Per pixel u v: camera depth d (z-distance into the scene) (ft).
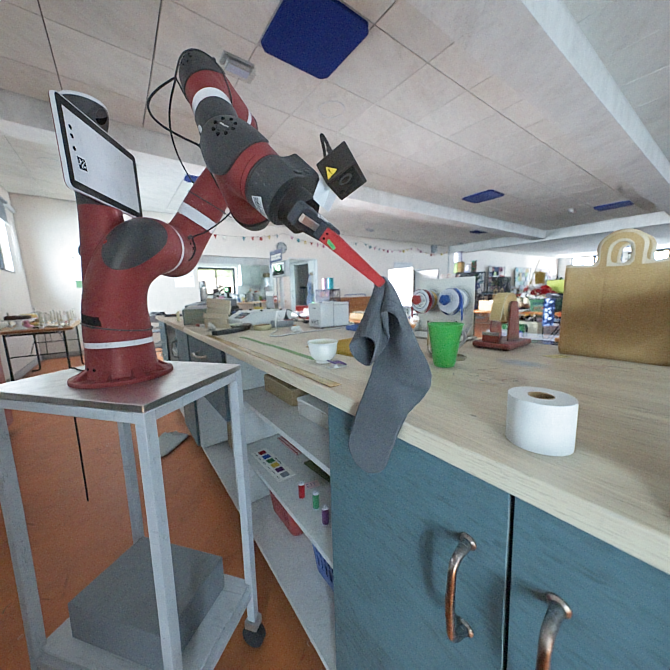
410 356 1.265
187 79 2.119
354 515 1.906
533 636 1.084
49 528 4.704
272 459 4.004
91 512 5.001
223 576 2.885
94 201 2.086
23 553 2.364
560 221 27.790
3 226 14.882
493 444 1.166
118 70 7.838
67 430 8.142
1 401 2.097
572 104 8.537
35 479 5.990
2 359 12.190
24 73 7.950
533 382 1.900
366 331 1.190
